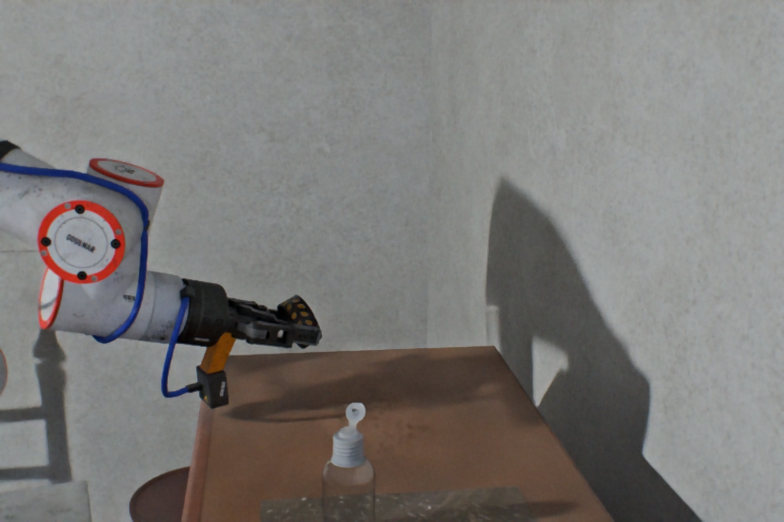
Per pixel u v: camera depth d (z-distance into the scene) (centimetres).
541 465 105.4
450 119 210.8
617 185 126.7
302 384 127.5
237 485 100.6
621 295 126.9
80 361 228.4
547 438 112.0
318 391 125.3
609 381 131.9
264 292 232.6
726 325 101.3
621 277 126.6
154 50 214.5
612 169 128.0
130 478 237.7
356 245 234.0
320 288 234.9
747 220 96.5
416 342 243.0
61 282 101.1
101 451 234.7
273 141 224.2
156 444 236.8
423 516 94.5
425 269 238.7
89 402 231.2
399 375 130.8
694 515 109.8
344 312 237.6
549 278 153.5
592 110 133.8
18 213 89.8
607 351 132.1
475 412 119.1
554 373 153.0
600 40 130.1
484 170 186.8
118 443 235.0
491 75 179.7
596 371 136.2
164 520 188.1
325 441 110.9
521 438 112.0
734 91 97.9
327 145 226.8
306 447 109.4
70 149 216.3
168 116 218.5
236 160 223.7
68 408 230.6
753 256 95.7
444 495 98.5
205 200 224.6
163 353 231.6
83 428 232.5
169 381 233.6
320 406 120.6
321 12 219.2
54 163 216.4
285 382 128.2
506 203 173.9
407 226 235.2
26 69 210.5
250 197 226.4
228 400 115.2
